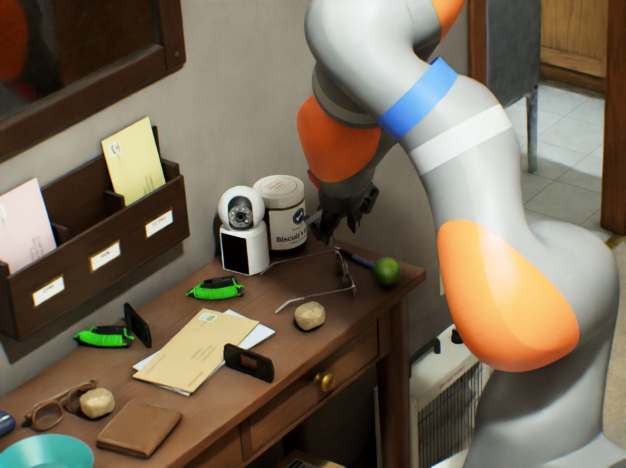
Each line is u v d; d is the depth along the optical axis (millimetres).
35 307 2471
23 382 2583
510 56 4511
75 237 2509
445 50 3341
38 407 2429
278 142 2962
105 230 2555
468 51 3416
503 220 1954
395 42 1979
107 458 2374
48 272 2475
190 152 2765
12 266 2450
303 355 2589
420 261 3501
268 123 2921
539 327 1938
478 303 1945
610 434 3688
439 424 3456
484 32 3420
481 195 1963
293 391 2626
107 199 2603
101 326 2669
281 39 2881
